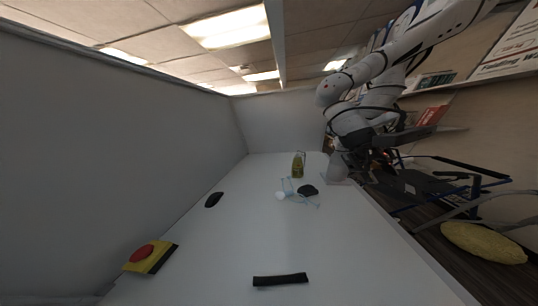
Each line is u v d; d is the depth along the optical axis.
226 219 0.395
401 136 0.149
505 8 0.665
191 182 0.472
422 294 0.204
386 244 0.283
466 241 0.681
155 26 1.224
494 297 0.558
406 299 0.201
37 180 0.186
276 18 0.203
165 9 1.054
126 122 0.291
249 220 0.383
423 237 0.834
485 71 0.613
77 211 0.219
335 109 0.248
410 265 0.243
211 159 0.600
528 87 0.653
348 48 1.985
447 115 0.993
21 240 0.173
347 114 0.234
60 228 0.202
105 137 0.257
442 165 1.038
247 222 0.377
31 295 0.178
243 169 0.779
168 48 1.588
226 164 0.738
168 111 0.395
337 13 1.257
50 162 0.196
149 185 0.332
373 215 0.363
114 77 0.274
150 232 0.329
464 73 0.888
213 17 1.169
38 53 0.191
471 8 0.187
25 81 0.181
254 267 0.261
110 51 1.544
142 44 1.470
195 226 0.378
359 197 0.443
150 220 0.330
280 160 0.882
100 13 1.040
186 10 1.080
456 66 0.929
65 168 0.209
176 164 0.414
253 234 0.336
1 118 0.164
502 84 0.732
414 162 1.273
